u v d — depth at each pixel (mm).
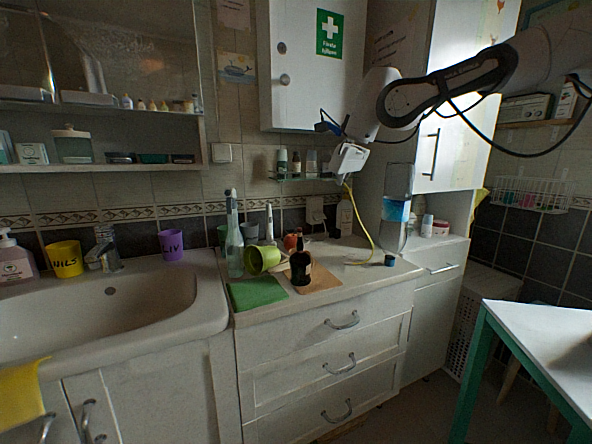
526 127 1191
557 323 658
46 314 641
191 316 533
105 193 746
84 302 676
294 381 690
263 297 603
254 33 809
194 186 849
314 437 783
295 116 780
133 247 815
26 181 665
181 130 779
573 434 447
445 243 1005
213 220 906
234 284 640
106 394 469
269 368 629
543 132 1162
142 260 805
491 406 1193
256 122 884
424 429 1089
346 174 743
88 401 454
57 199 702
